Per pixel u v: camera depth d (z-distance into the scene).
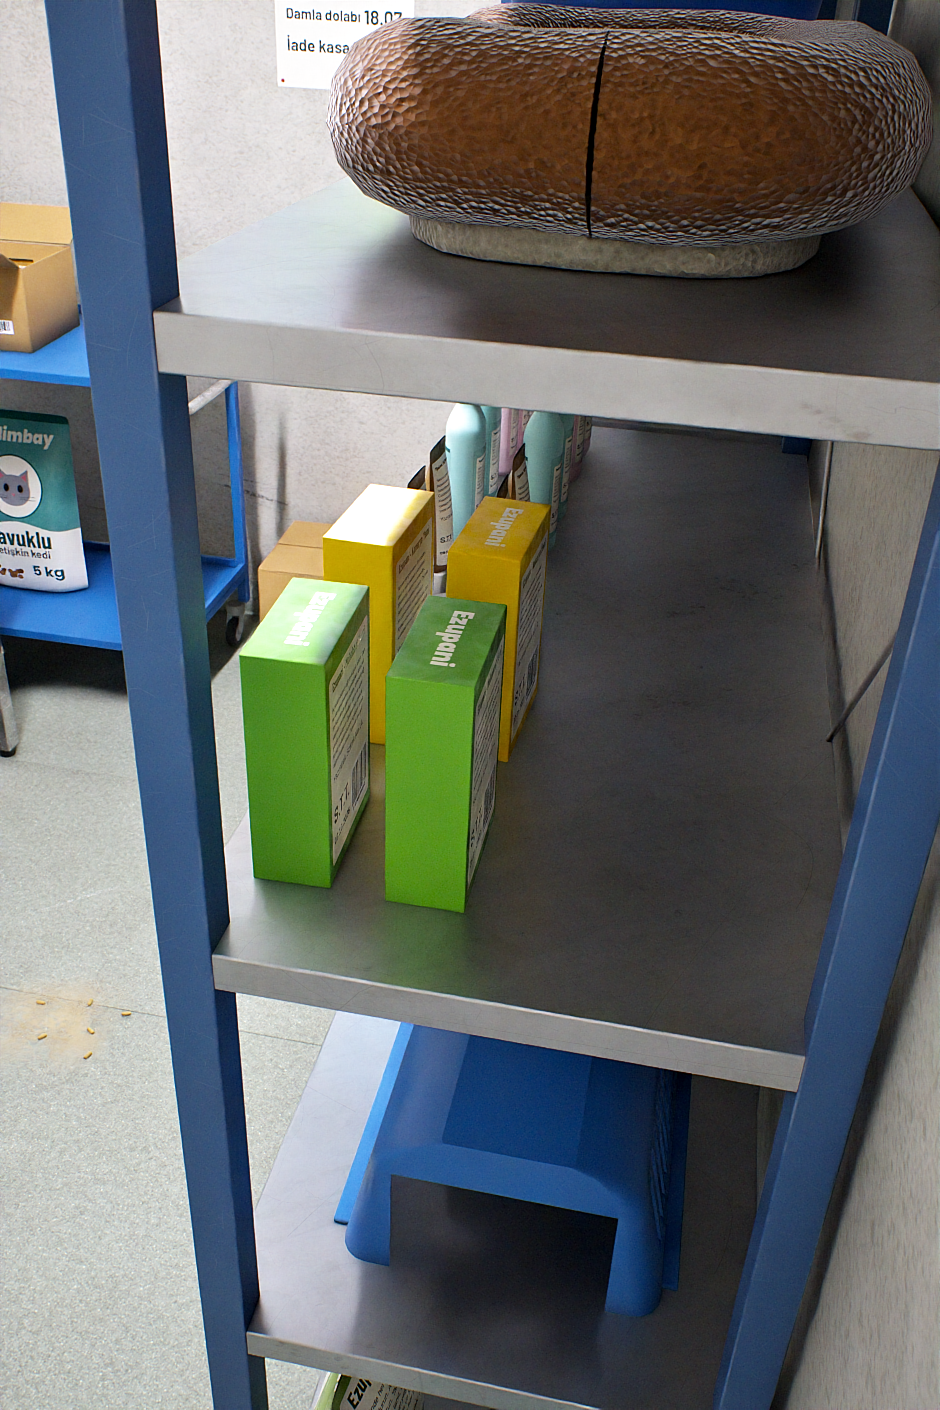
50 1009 2.096
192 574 0.672
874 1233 0.706
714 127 0.599
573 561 1.324
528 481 1.199
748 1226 1.094
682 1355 0.991
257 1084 1.975
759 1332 0.863
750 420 0.552
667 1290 1.039
